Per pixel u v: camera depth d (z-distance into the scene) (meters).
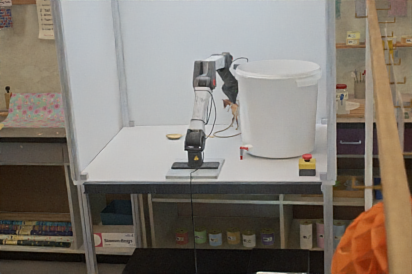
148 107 3.727
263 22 3.505
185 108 3.698
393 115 0.882
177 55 3.621
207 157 3.199
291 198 3.920
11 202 4.838
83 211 3.065
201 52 3.597
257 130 3.100
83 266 4.256
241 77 3.079
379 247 0.806
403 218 0.591
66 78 2.881
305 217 4.460
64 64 2.864
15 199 4.825
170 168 3.034
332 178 2.834
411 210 0.606
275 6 3.473
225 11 3.518
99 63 3.374
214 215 4.576
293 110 3.044
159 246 4.198
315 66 3.205
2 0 4.382
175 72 3.649
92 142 3.263
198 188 2.902
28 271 4.236
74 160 2.991
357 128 3.629
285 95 3.016
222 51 3.579
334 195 3.896
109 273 4.152
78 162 2.991
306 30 3.485
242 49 3.561
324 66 3.523
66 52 2.869
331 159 2.818
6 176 4.785
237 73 3.113
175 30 3.584
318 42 3.493
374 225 0.826
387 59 1.447
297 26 3.486
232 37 3.551
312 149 3.186
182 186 2.911
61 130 4.091
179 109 3.705
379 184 3.850
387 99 0.957
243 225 4.422
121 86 3.688
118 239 4.216
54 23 2.820
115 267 4.220
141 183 2.940
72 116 2.927
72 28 3.022
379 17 4.027
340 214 4.409
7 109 4.499
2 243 4.338
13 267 4.297
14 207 4.845
